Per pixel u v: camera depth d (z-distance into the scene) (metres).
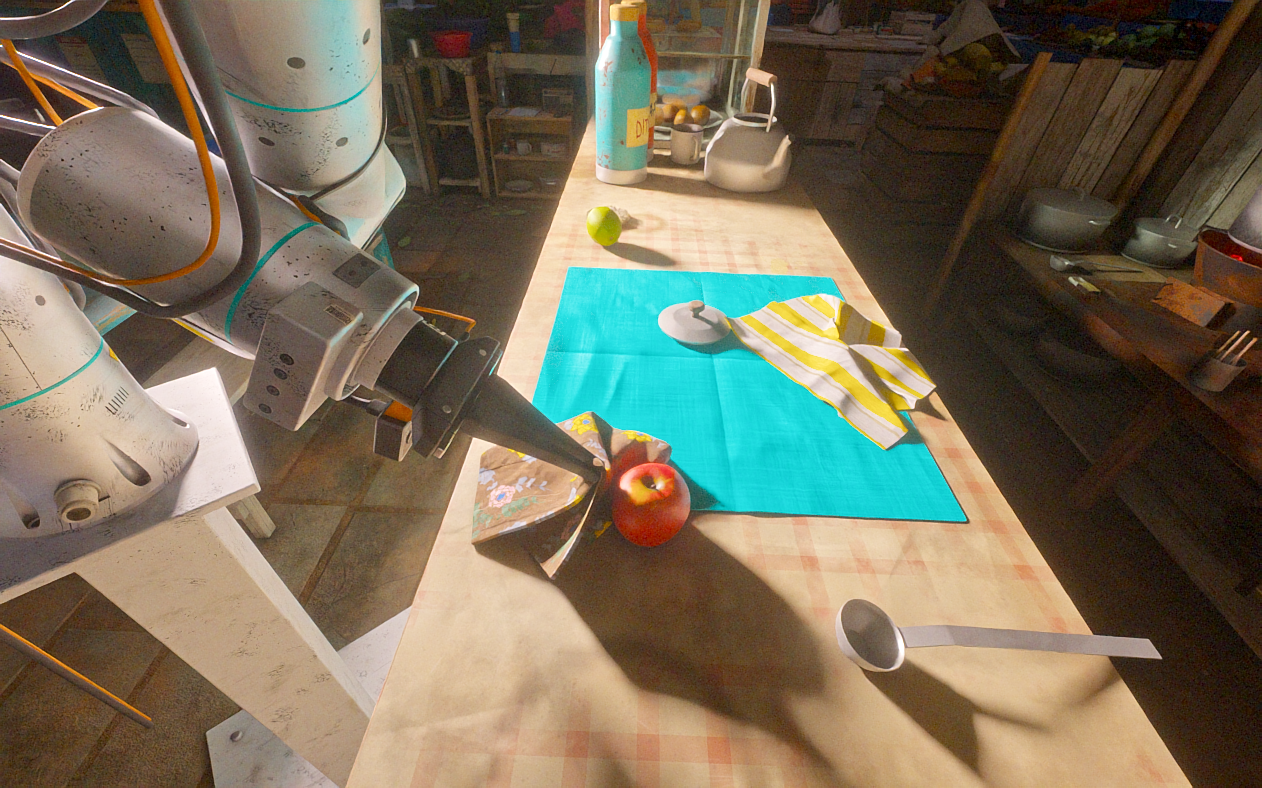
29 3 3.230
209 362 1.329
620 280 0.799
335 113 0.297
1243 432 1.145
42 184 0.275
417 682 0.356
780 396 0.599
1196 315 1.404
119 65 3.715
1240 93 1.693
